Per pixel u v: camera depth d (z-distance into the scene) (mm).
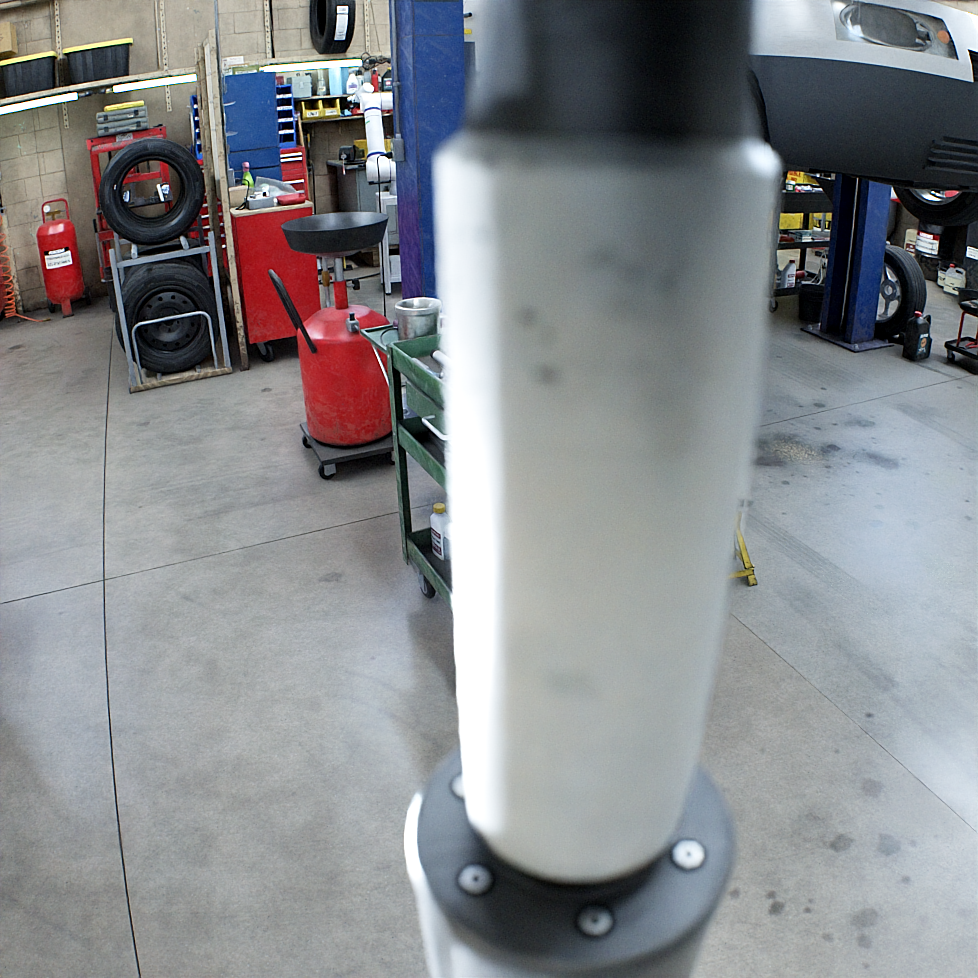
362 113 6665
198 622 2470
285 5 6186
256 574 2717
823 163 2241
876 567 2646
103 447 3700
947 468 3310
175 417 4004
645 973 100
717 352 67
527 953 97
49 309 6193
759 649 2298
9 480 3404
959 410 3917
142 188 6385
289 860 1667
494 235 65
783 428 3715
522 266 64
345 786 1878
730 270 64
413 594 2607
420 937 1493
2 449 3727
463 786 125
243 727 2055
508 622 83
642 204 59
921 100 2018
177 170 4453
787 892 1537
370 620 2485
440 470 2066
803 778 1834
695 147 60
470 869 110
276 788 1865
